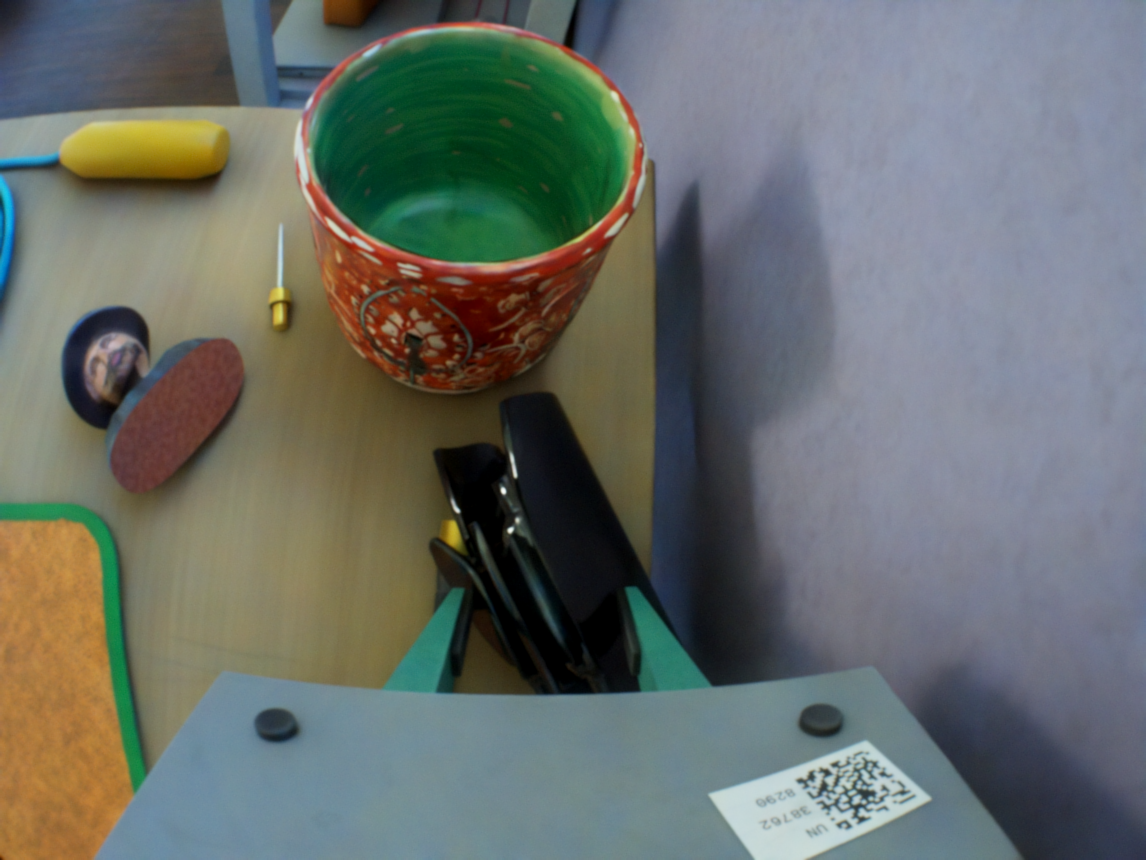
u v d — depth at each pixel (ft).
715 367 0.770
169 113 0.738
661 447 0.927
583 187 0.613
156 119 0.731
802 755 0.230
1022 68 0.290
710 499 0.733
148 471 0.537
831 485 0.497
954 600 0.334
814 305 0.556
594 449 0.717
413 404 0.688
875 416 0.450
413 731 0.249
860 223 0.489
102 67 2.634
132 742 0.483
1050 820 0.205
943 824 0.172
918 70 0.402
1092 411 0.249
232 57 1.878
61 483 0.557
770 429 0.615
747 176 0.728
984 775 0.265
